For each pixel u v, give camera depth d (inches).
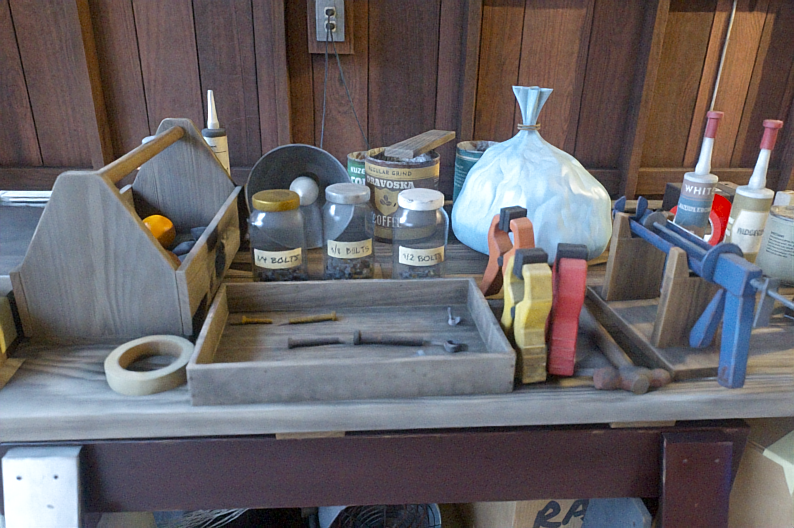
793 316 37.29
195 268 33.26
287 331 33.94
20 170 76.88
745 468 34.07
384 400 28.61
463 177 53.50
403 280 36.51
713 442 29.90
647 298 38.06
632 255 36.63
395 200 46.76
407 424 28.79
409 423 28.78
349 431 29.85
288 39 74.85
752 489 33.94
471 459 30.55
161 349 31.76
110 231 30.27
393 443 29.85
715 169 84.87
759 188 34.03
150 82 75.61
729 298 28.39
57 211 29.71
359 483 30.73
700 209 37.31
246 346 32.31
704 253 30.55
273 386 27.84
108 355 31.82
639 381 29.08
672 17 77.44
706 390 29.96
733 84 81.44
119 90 75.69
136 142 78.36
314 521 49.26
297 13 73.76
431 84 78.38
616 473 31.50
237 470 29.94
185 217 47.43
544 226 42.42
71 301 31.65
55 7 71.49
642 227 34.44
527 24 76.39
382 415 28.47
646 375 29.37
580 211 42.97
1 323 30.74
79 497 28.72
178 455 29.36
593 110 81.34
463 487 31.25
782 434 34.21
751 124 83.92
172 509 30.68
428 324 35.06
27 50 73.08
